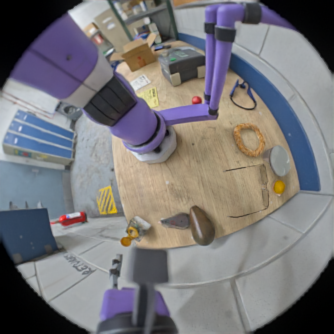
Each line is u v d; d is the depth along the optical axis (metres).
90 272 0.124
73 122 2.168
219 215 0.234
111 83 0.077
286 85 0.105
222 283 0.082
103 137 1.605
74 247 0.253
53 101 1.254
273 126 0.217
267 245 0.109
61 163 1.585
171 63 0.228
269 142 0.219
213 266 0.137
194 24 0.198
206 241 0.170
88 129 1.848
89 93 0.066
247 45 0.121
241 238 0.188
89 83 0.053
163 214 0.271
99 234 0.479
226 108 0.270
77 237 0.392
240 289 0.052
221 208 0.236
